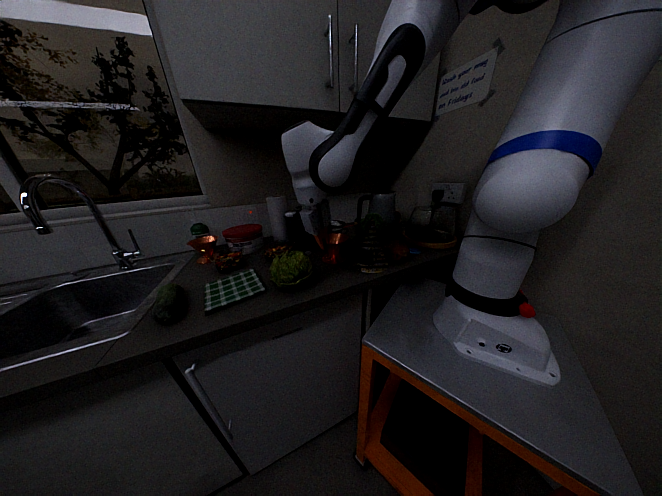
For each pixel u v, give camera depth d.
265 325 0.450
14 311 0.465
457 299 0.365
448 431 0.589
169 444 0.459
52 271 0.649
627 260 0.416
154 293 0.494
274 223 0.804
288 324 0.481
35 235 0.598
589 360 0.502
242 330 0.389
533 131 0.218
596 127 0.190
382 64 0.230
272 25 0.460
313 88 0.551
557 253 0.525
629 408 0.448
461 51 0.642
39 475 0.346
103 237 0.678
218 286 0.501
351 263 0.606
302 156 0.372
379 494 0.651
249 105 0.511
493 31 0.551
